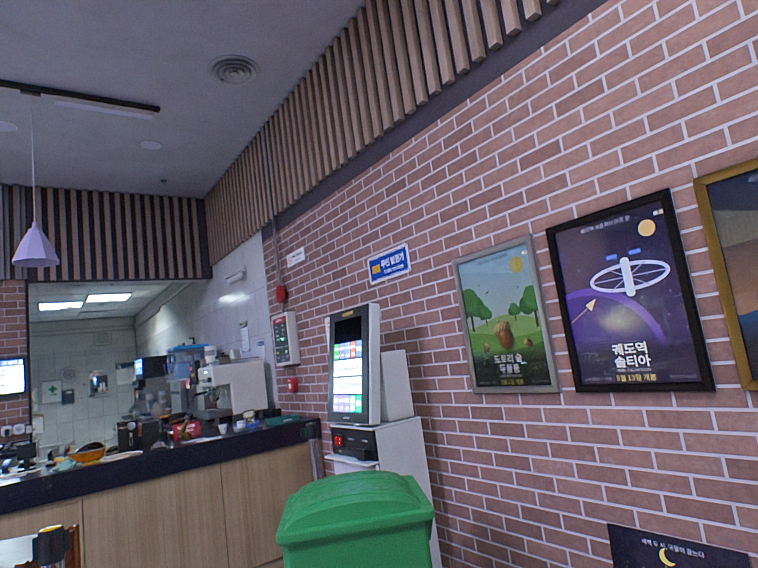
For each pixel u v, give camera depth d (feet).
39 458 28.021
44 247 9.564
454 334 7.533
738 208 4.432
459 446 7.509
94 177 15.029
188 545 9.256
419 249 8.165
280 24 9.396
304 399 11.880
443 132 7.612
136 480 8.924
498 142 6.719
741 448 4.481
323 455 11.155
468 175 7.199
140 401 22.666
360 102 9.273
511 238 6.580
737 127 4.438
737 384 4.493
